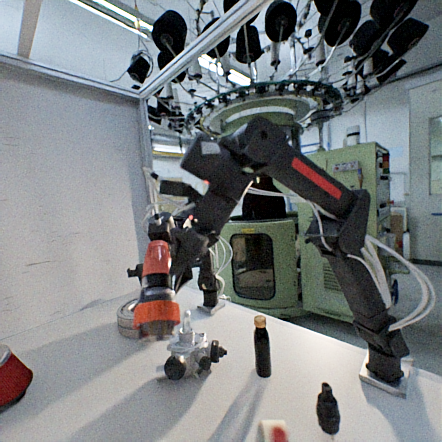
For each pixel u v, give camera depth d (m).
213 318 0.858
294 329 0.749
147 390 0.551
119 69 5.645
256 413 0.469
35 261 0.914
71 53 4.925
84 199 1.037
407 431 0.410
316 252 1.909
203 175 0.339
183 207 0.387
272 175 0.407
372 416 0.442
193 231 0.305
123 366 0.642
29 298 0.899
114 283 1.134
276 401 0.492
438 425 0.415
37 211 0.917
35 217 0.913
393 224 3.336
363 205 0.414
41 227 0.926
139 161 1.224
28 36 0.756
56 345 0.773
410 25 1.642
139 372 0.613
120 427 0.465
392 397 0.477
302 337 0.700
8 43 4.485
